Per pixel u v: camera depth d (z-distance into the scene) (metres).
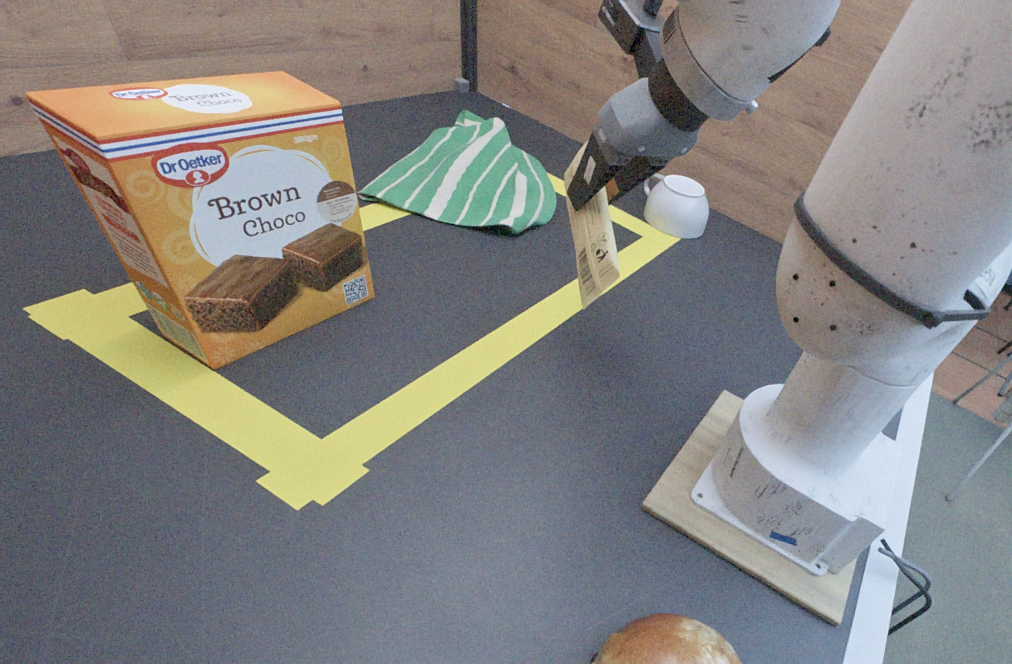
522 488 0.413
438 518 0.377
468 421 0.443
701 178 0.857
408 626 0.324
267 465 0.369
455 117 0.847
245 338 0.417
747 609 0.395
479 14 0.864
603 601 0.369
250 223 0.375
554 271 0.628
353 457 0.391
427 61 0.851
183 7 0.563
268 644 0.298
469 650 0.324
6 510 0.308
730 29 0.310
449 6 0.835
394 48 0.791
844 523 0.376
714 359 0.596
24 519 0.307
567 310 0.583
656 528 0.422
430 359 0.478
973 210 0.170
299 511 0.354
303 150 0.381
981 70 0.150
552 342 0.540
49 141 0.527
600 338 0.566
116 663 0.275
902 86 0.169
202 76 0.607
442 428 0.431
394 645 0.315
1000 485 1.923
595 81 0.842
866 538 0.389
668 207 0.747
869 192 0.186
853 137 0.189
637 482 0.448
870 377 0.324
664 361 0.569
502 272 0.598
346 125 0.731
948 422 2.110
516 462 0.428
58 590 0.289
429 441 0.419
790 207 0.820
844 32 0.664
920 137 0.168
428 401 0.445
